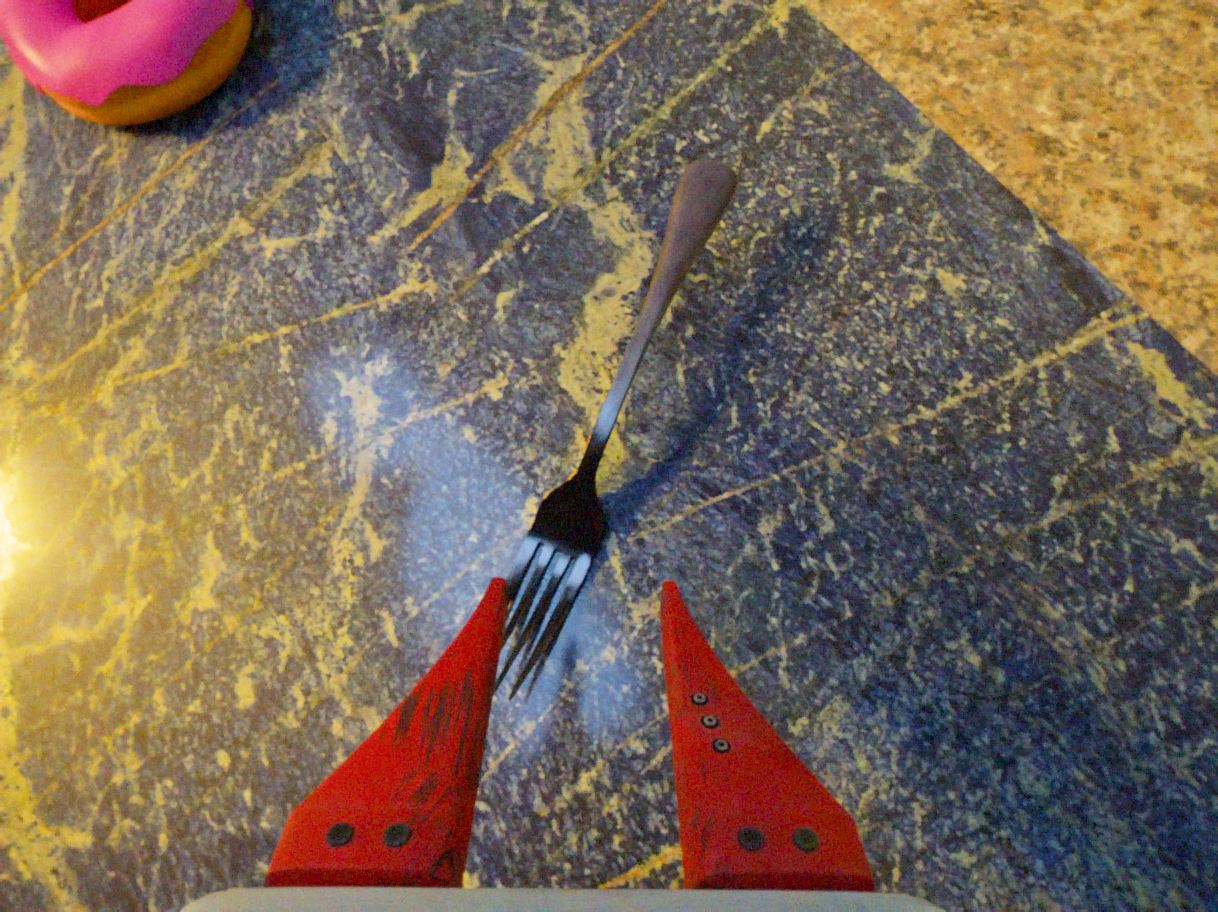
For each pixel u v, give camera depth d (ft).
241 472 0.979
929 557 0.887
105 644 0.922
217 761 0.871
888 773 0.820
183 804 0.859
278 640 0.909
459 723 0.523
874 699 0.844
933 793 0.811
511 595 0.894
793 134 1.082
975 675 0.844
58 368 1.045
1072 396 0.936
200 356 1.036
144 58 1.069
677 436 0.954
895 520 0.903
